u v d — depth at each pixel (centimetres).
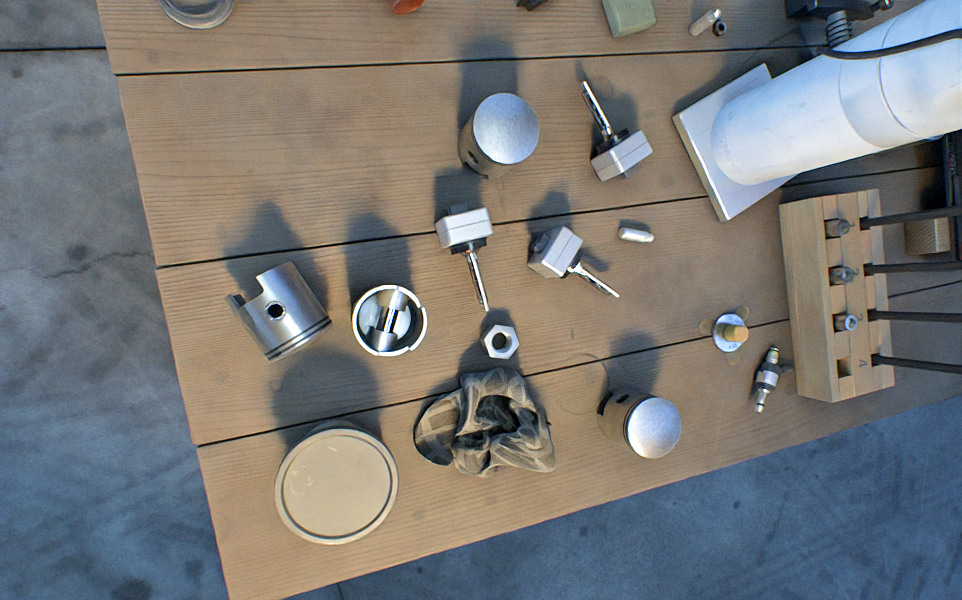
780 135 44.2
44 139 104.1
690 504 150.4
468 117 46.5
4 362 104.0
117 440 109.9
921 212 48.3
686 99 52.6
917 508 175.9
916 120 35.2
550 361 49.8
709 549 153.0
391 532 46.3
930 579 179.3
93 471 109.0
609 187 50.7
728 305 55.1
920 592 178.2
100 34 105.9
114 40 39.0
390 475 40.0
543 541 138.1
